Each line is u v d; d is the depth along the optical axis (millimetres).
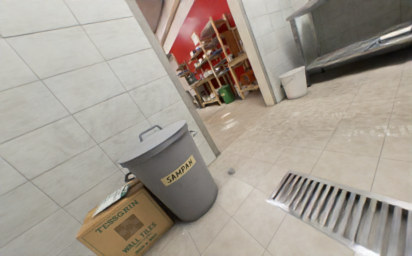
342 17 1594
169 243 688
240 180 842
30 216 650
